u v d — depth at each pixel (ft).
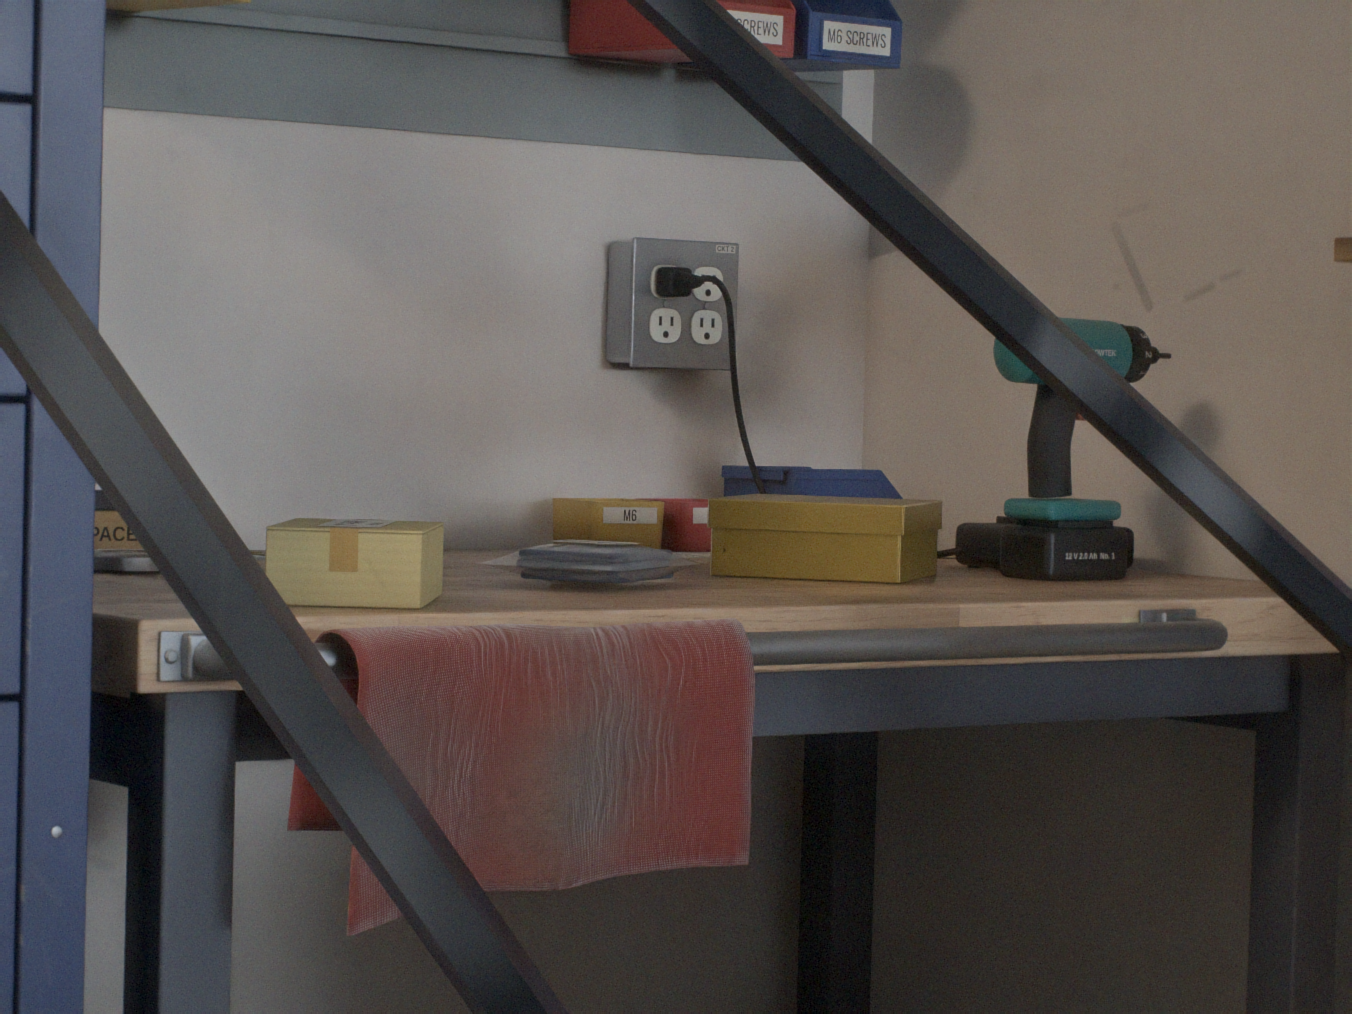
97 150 6.452
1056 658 8.049
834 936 10.282
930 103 10.466
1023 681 8.221
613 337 10.080
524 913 10.049
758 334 10.464
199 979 6.885
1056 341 0.408
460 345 9.828
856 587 8.390
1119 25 9.798
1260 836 8.853
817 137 0.392
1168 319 9.636
